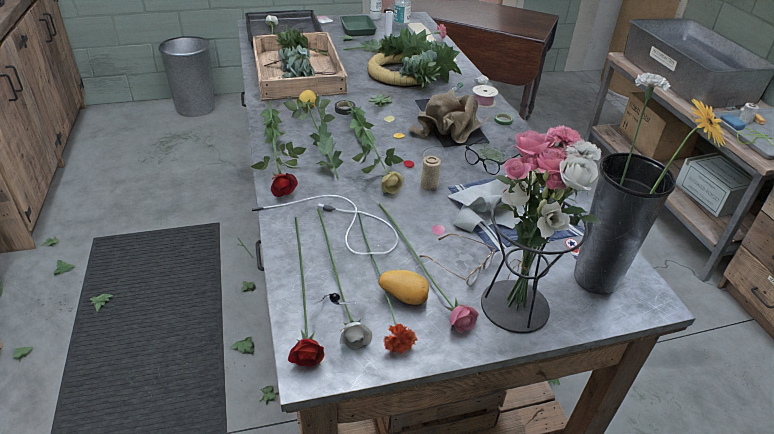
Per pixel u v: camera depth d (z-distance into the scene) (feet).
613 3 13.612
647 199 3.363
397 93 6.386
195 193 9.506
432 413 5.018
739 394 6.807
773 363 7.216
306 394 3.232
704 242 8.302
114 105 11.830
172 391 6.434
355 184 4.922
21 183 7.825
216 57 11.895
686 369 7.089
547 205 2.958
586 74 14.453
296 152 5.009
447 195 4.866
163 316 7.323
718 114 8.070
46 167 8.874
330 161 5.192
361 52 7.288
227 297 7.676
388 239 4.363
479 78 6.594
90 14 10.647
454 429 5.332
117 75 11.548
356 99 6.214
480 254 4.281
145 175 9.847
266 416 6.280
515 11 10.866
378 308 3.792
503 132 5.802
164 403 6.303
